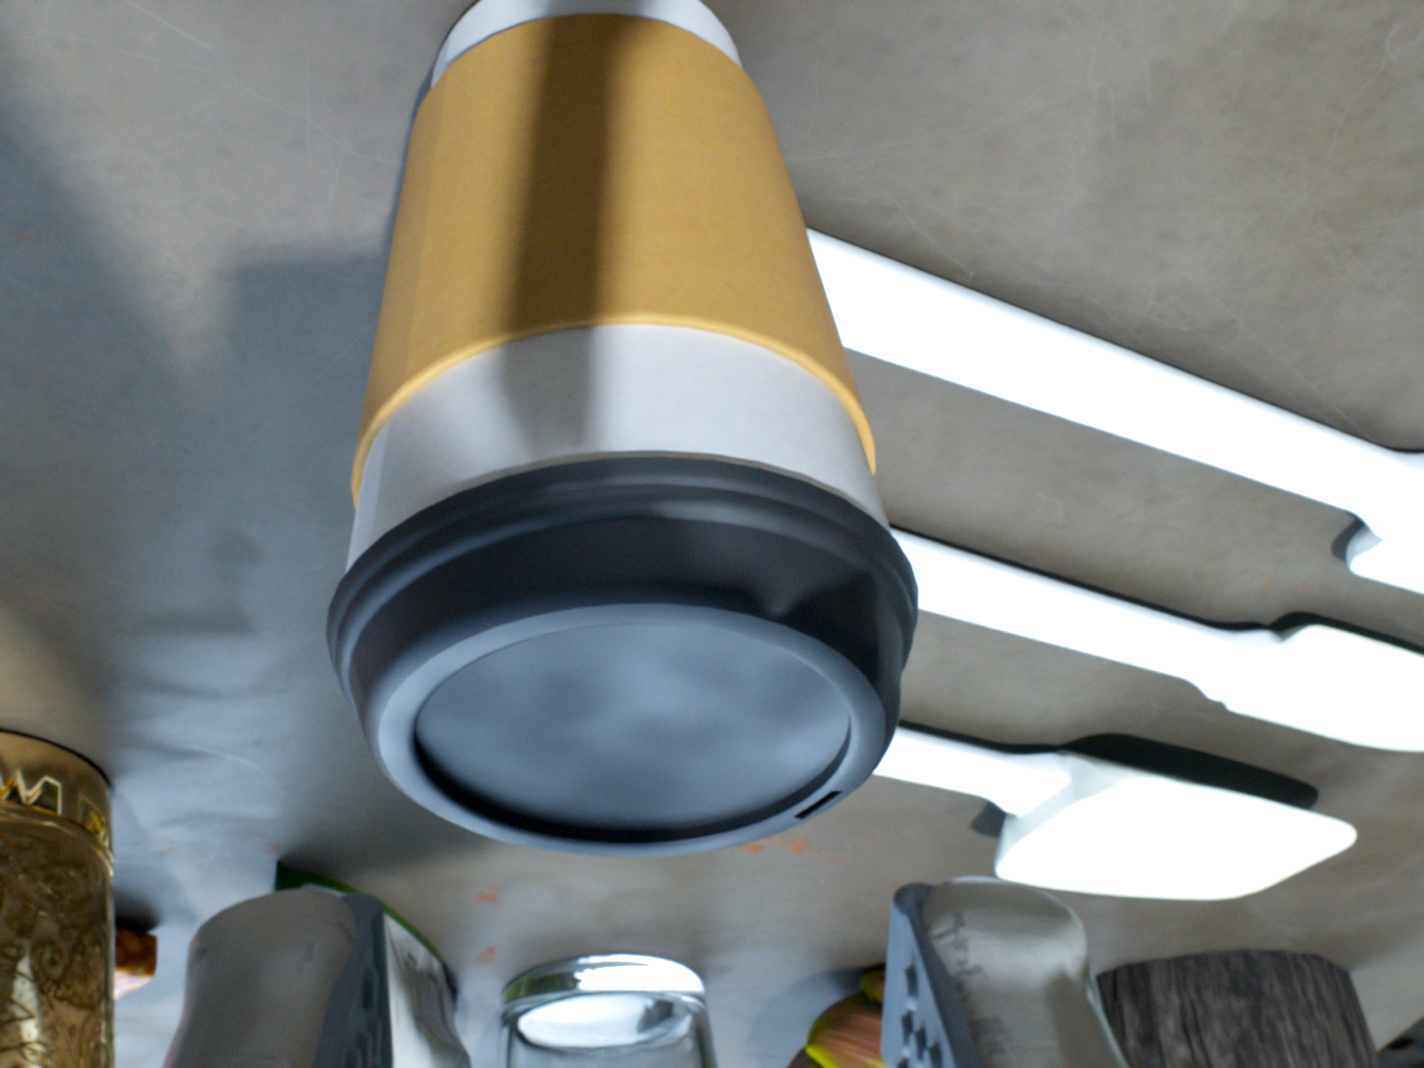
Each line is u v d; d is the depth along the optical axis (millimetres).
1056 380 311
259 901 128
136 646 372
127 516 335
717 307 194
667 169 207
